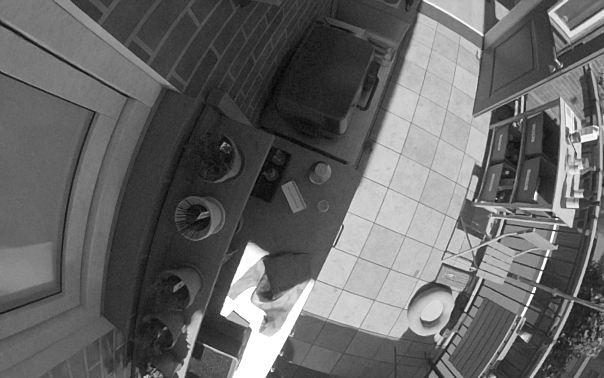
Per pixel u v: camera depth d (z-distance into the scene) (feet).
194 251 1.845
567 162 2.744
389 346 5.355
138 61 0.914
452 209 5.588
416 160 5.664
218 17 1.270
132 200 1.315
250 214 2.778
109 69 0.822
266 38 2.133
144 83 1.131
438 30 5.927
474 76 5.831
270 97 3.195
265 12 1.807
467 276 5.333
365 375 5.288
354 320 5.416
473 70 5.845
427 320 5.257
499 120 5.749
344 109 2.470
